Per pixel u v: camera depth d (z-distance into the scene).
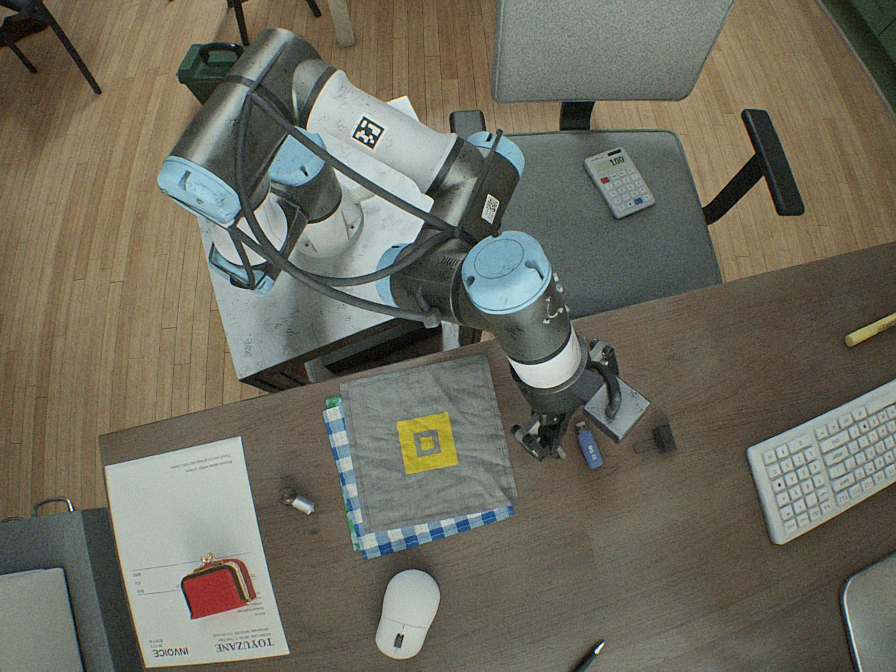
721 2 0.675
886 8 1.467
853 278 0.639
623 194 0.951
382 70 1.600
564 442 0.586
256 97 0.348
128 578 0.541
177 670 0.515
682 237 0.945
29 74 1.659
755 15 1.717
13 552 0.569
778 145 0.773
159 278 1.422
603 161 0.963
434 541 0.560
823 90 1.627
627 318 0.622
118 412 1.325
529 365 0.404
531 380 0.427
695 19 0.715
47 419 1.316
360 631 0.534
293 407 0.595
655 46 0.774
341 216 0.714
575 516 0.566
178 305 1.401
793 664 0.514
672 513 0.566
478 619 0.539
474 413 0.590
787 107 1.595
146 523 0.559
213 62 1.372
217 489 0.570
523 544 0.559
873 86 1.647
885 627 0.510
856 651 0.505
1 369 1.352
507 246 0.347
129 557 0.547
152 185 1.502
